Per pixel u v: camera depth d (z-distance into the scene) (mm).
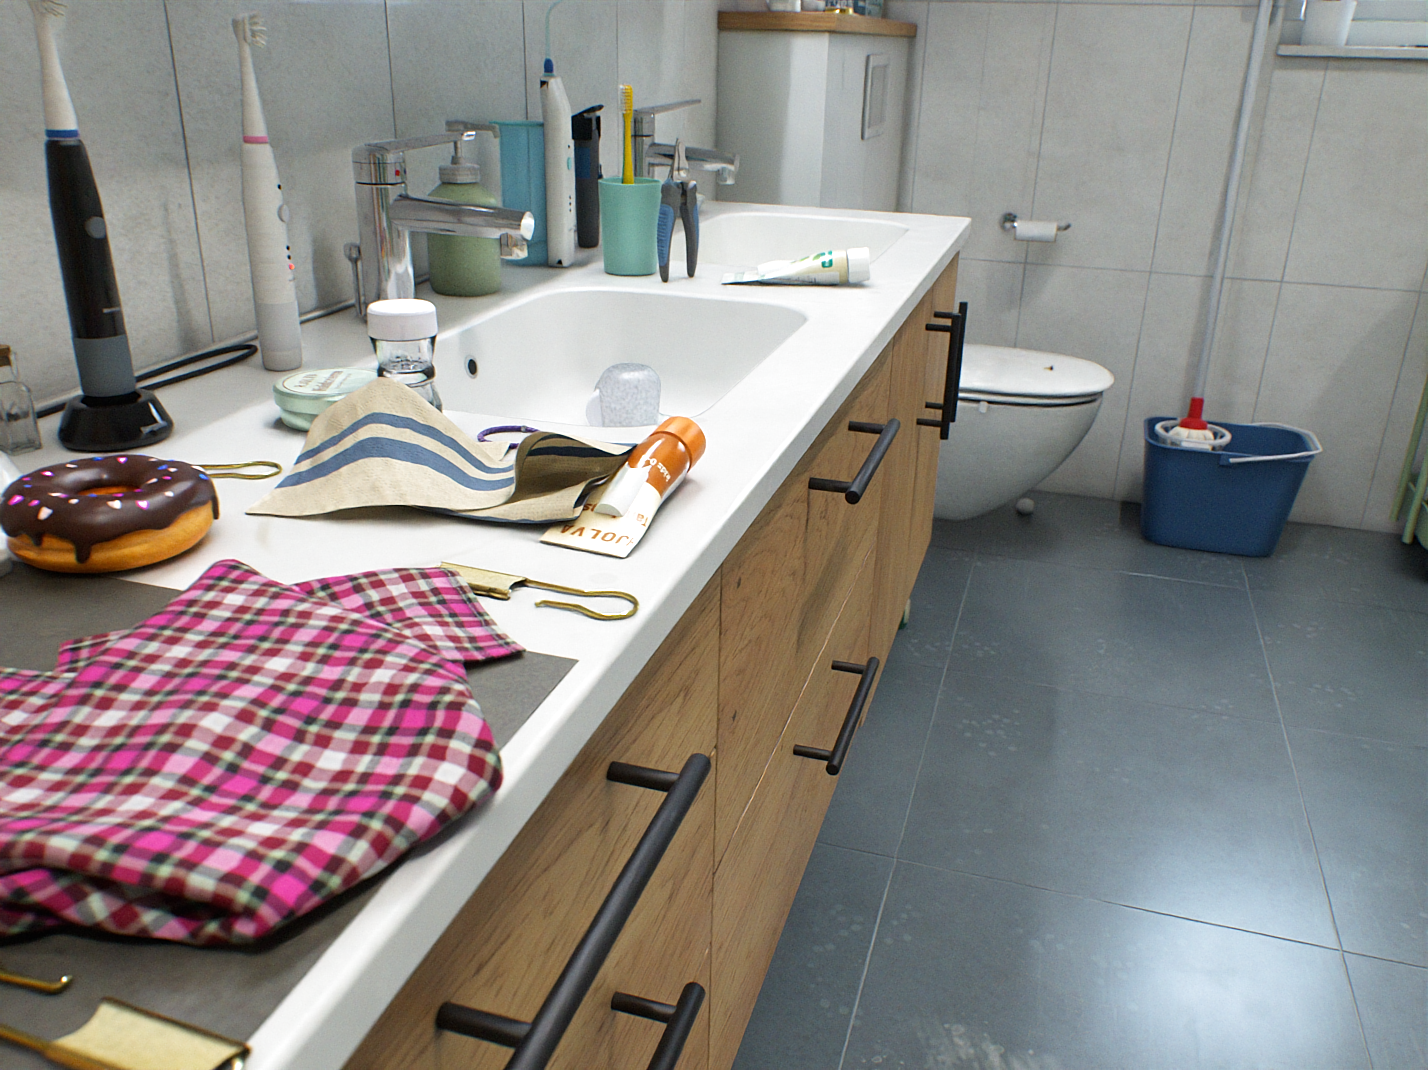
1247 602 2576
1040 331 3039
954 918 1621
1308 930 1616
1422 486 2665
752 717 845
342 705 416
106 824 346
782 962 1536
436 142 990
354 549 601
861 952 1557
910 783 1915
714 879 801
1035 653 2336
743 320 1211
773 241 1812
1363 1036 1446
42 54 663
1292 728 2099
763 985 1498
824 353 1003
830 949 1560
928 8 2839
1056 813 1849
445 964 415
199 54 904
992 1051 1408
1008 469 2590
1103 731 2075
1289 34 2760
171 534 572
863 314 1150
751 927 950
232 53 938
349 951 339
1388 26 2698
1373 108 2647
